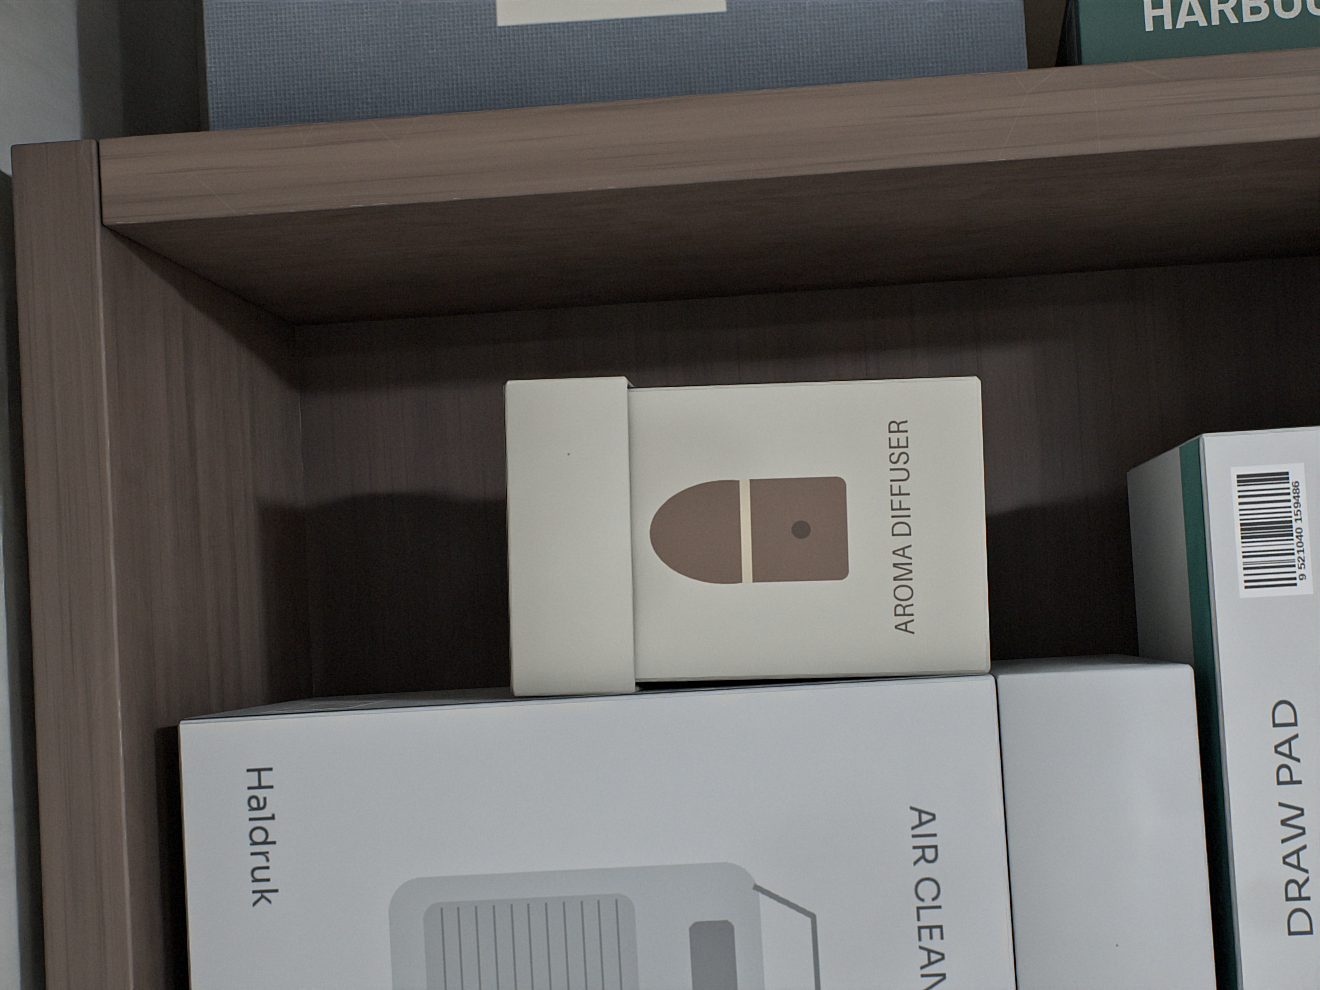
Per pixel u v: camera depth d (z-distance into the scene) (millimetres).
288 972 783
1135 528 946
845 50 809
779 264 957
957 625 786
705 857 774
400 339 1058
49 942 771
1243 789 764
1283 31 777
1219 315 1029
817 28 810
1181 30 781
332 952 782
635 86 811
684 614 793
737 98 768
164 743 820
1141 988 761
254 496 968
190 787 789
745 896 772
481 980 778
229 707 909
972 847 767
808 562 791
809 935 770
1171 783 763
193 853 788
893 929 768
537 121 773
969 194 819
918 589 787
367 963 781
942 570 787
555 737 780
